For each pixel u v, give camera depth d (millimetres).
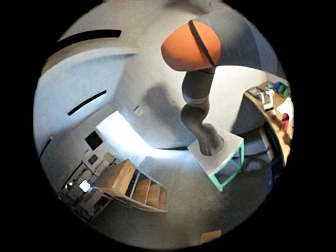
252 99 478
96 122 2081
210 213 335
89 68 743
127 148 3751
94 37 321
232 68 618
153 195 878
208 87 254
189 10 294
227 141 488
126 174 767
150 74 1295
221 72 741
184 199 752
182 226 308
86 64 623
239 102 789
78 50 270
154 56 1050
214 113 1119
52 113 395
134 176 1986
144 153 3184
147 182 972
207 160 498
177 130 1771
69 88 608
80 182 928
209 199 540
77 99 981
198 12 274
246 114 786
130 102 2070
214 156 481
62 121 790
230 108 922
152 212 707
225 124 1096
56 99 406
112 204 1077
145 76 1368
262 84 384
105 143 2095
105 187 517
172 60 142
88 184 1001
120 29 504
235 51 51
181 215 503
